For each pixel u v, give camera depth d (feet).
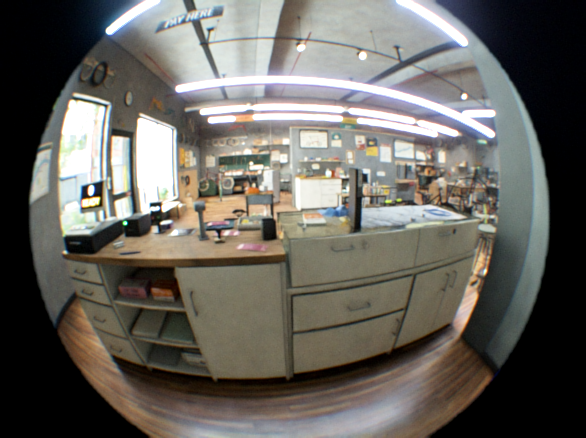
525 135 1.566
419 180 37.525
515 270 2.428
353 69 16.315
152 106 14.168
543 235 1.198
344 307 3.653
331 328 3.744
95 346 3.232
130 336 3.215
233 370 3.612
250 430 2.426
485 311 3.293
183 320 4.093
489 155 22.766
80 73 2.899
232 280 3.161
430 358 3.754
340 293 3.566
